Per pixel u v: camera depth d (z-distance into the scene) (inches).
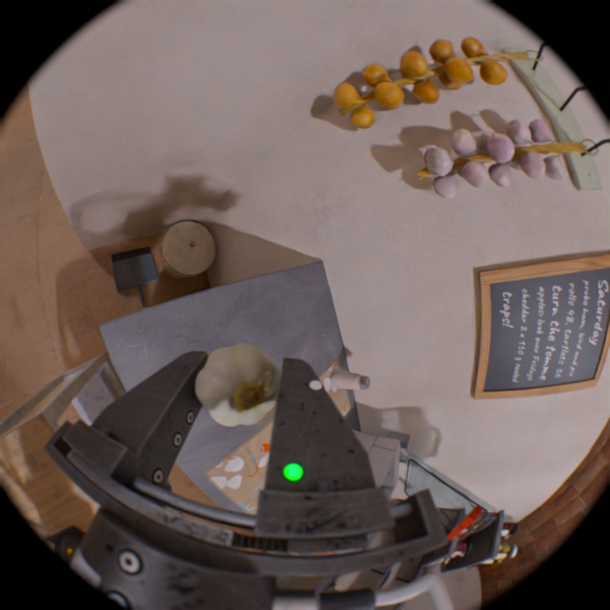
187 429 2.79
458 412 15.62
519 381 10.21
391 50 6.04
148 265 32.88
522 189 7.14
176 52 3.67
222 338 12.06
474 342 13.57
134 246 30.39
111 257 26.21
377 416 23.55
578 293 5.07
